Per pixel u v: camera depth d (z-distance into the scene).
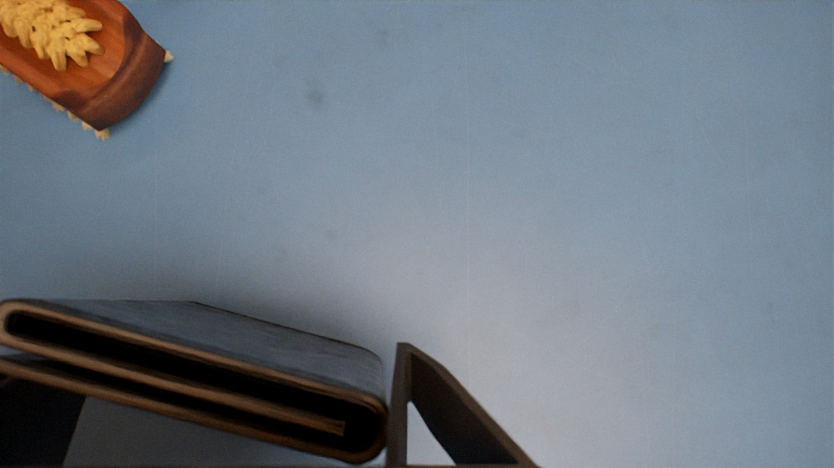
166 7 0.224
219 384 0.112
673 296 0.227
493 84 0.232
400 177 0.224
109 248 0.210
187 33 0.224
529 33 0.237
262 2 0.228
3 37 0.177
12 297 0.205
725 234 0.233
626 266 0.227
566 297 0.223
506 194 0.227
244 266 0.214
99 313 0.113
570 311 0.223
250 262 0.214
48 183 0.211
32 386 0.121
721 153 0.237
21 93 0.215
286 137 0.222
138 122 0.217
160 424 0.204
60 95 0.175
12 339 0.106
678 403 0.221
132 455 0.202
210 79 0.222
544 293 0.223
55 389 0.129
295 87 0.225
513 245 0.224
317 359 0.137
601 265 0.226
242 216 0.216
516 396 0.216
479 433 0.111
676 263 0.229
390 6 0.233
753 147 0.239
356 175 0.222
